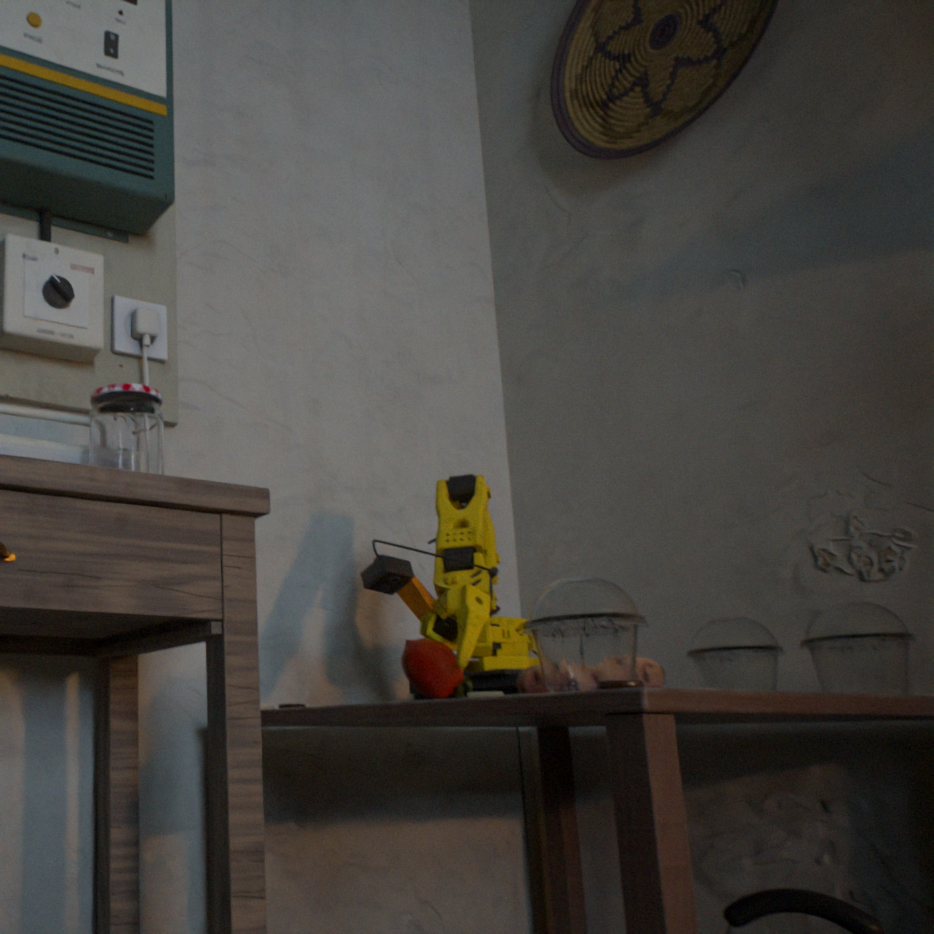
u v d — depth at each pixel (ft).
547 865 4.944
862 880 3.636
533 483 5.223
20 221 4.250
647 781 2.232
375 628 4.777
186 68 4.898
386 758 4.663
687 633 4.350
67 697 4.007
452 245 5.522
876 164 3.787
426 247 5.426
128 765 3.834
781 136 4.138
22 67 3.983
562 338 5.121
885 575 3.645
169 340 4.481
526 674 3.101
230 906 2.911
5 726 3.869
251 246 4.873
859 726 3.686
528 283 5.366
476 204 5.675
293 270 4.966
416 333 5.269
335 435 4.889
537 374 5.257
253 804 3.002
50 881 3.835
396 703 3.002
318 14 5.386
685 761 4.311
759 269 4.180
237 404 4.657
